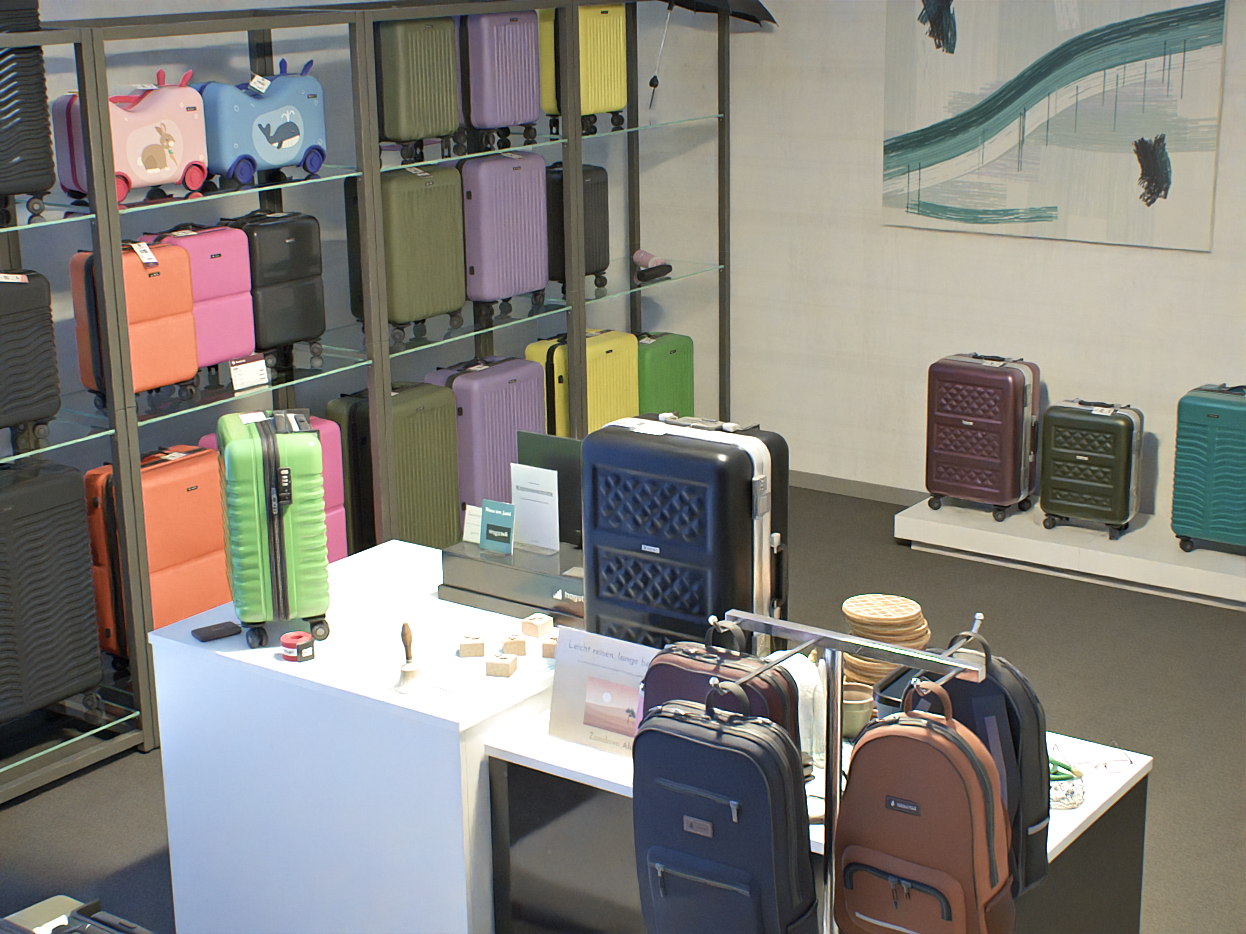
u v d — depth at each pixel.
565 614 4.864
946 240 8.790
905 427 9.131
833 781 3.459
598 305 10.032
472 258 7.853
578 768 4.269
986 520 8.435
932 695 3.433
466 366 8.128
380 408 7.291
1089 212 8.319
